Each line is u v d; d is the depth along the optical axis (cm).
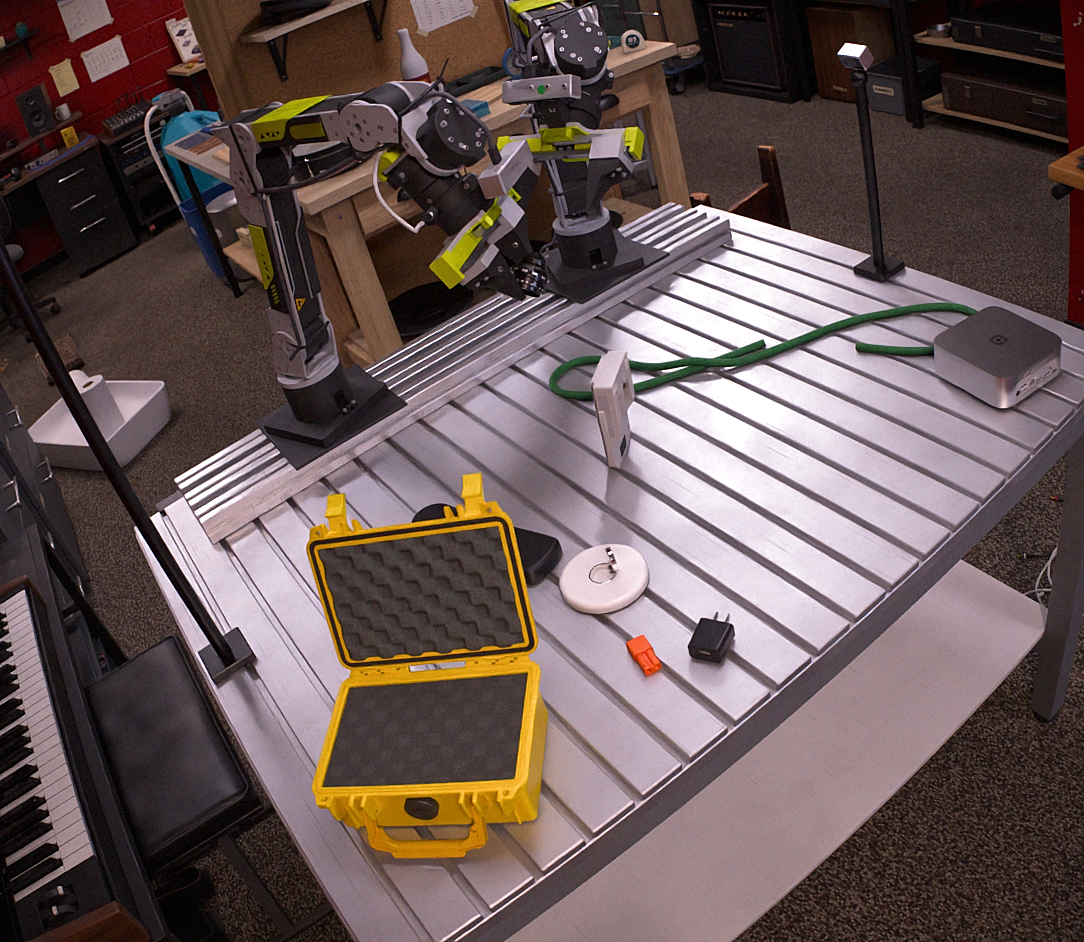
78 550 277.1
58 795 113.1
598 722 90.3
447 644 91.0
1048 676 151.5
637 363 137.0
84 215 513.5
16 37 500.1
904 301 135.0
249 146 107.4
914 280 138.9
